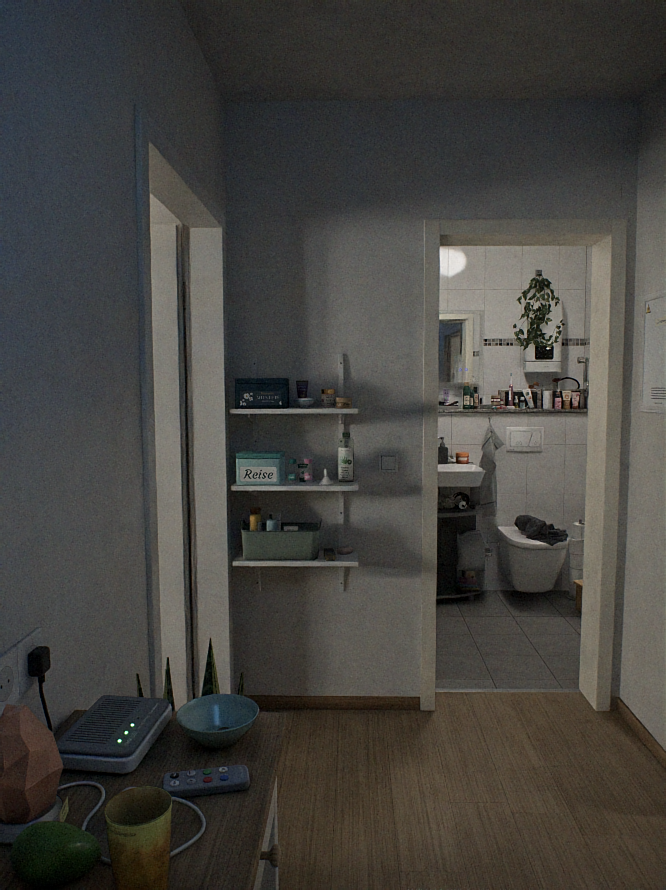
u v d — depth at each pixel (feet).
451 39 7.310
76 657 4.168
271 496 9.394
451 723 9.189
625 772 7.953
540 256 15.230
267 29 7.095
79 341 4.228
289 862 6.466
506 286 15.309
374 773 7.993
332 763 8.213
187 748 3.597
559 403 14.827
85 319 4.322
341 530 9.371
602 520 9.277
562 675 10.701
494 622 13.165
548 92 8.636
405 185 8.974
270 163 8.993
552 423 14.867
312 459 9.333
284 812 7.249
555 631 12.649
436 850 6.628
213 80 8.209
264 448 9.337
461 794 7.560
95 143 4.467
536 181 8.926
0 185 3.260
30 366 3.583
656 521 8.384
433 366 9.126
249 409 8.636
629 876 6.223
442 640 12.241
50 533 3.820
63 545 3.992
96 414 4.512
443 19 6.903
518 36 7.236
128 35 5.097
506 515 15.075
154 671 5.656
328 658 9.581
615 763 8.150
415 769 8.073
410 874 6.295
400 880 6.217
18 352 3.453
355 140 8.938
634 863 6.397
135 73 5.273
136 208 5.327
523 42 7.364
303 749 8.538
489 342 15.433
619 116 8.823
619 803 7.351
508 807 7.311
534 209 8.959
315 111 8.918
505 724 9.148
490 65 7.909
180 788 3.146
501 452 14.952
